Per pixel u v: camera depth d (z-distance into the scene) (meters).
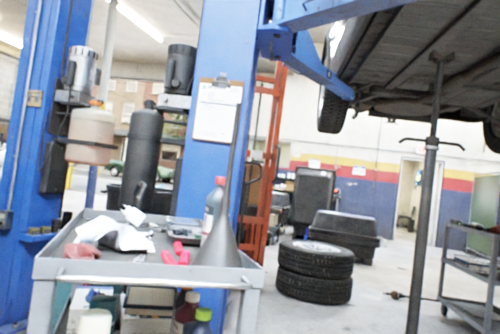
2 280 2.387
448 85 2.838
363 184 9.945
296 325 2.987
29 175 2.385
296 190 7.109
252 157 3.869
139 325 1.286
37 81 2.414
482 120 3.986
